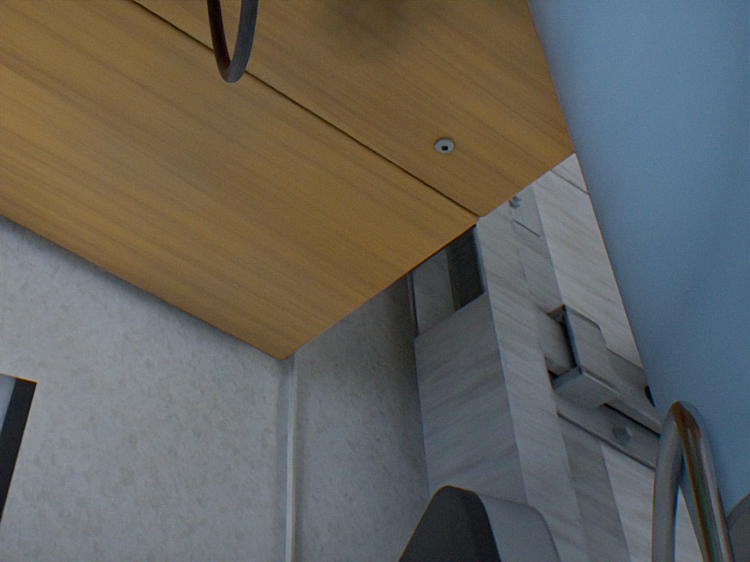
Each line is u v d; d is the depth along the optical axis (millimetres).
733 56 163
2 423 66
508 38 325
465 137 354
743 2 169
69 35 344
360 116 353
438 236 387
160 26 337
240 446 431
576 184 699
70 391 397
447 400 445
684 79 168
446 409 443
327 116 354
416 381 533
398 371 529
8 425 66
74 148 379
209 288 422
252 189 382
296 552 412
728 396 133
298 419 462
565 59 211
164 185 386
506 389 418
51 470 370
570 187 689
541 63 330
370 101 348
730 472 129
